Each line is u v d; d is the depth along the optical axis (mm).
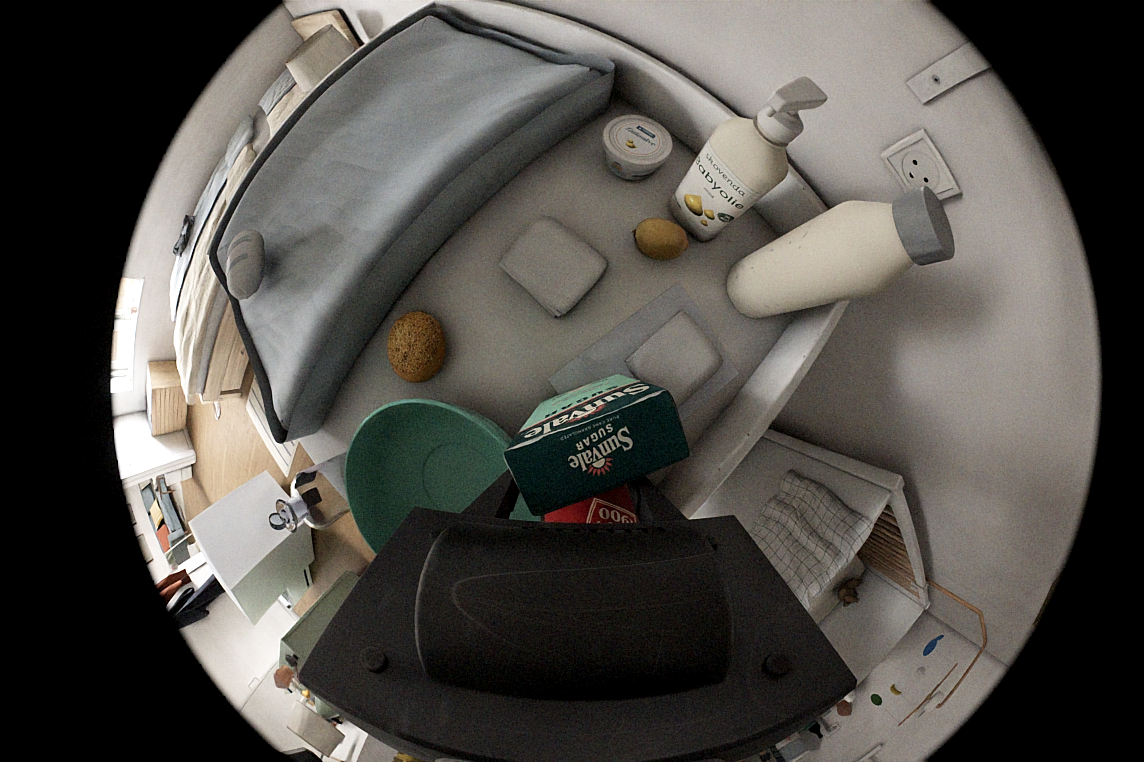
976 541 257
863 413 501
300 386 223
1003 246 77
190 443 804
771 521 637
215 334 621
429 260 295
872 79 91
